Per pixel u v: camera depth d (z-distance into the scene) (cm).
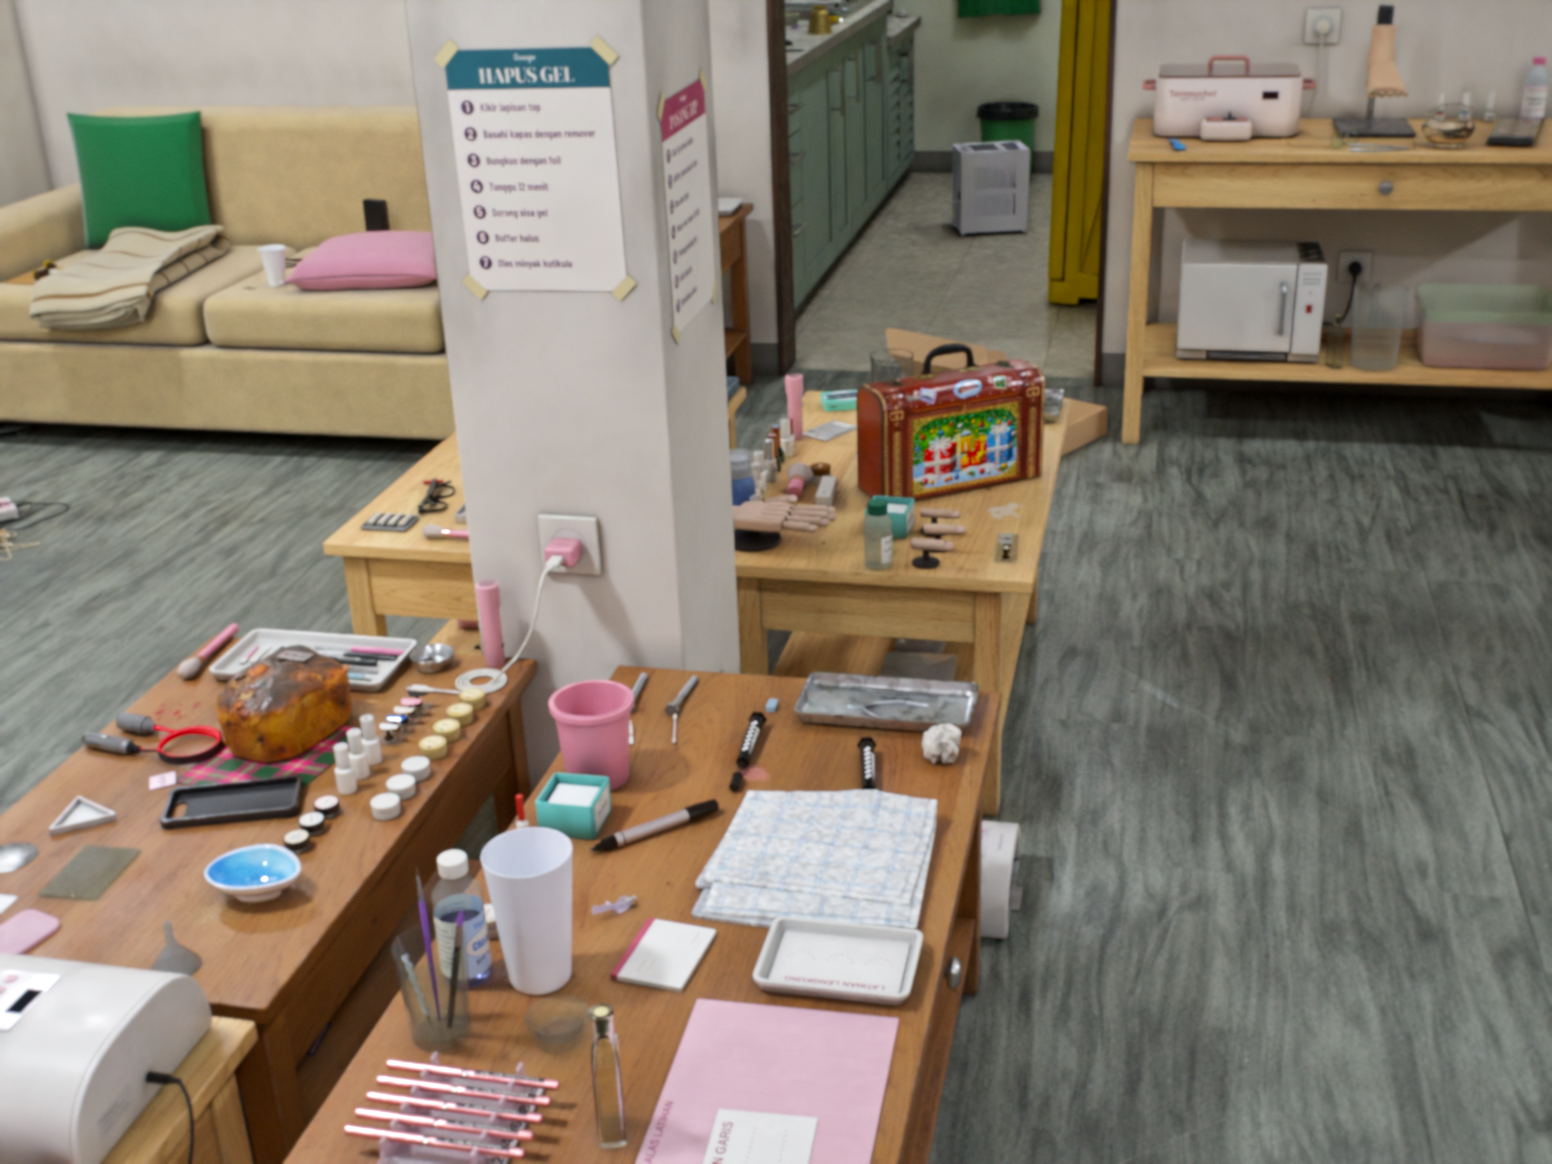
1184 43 444.2
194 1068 161.0
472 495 232.0
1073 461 431.2
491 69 207.1
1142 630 341.3
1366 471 417.5
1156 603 352.7
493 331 221.4
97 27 509.0
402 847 198.4
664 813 199.6
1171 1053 225.3
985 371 287.9
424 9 206.0
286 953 177.1
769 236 489.8
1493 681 316.5
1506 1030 227.2
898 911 178.1
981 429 286.9
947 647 310.6
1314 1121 212.8
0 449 469.5
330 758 214.0
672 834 195.4
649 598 232.5
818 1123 151.0
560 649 239.0
